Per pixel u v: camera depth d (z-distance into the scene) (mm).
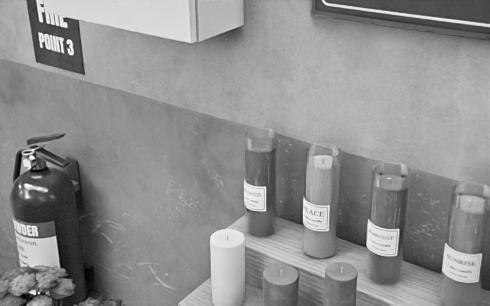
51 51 1593
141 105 1487
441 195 1142
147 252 1656
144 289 1714
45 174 1611
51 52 1594
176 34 1153
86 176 1690
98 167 1650
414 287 1151
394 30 1088
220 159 1406
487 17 984
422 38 1066
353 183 1235
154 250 1638
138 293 1735
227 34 1282
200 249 1540
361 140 1193
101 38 1485
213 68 1331
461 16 1004
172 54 1381
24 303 1258
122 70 1482
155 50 1404
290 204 1339
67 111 1643
